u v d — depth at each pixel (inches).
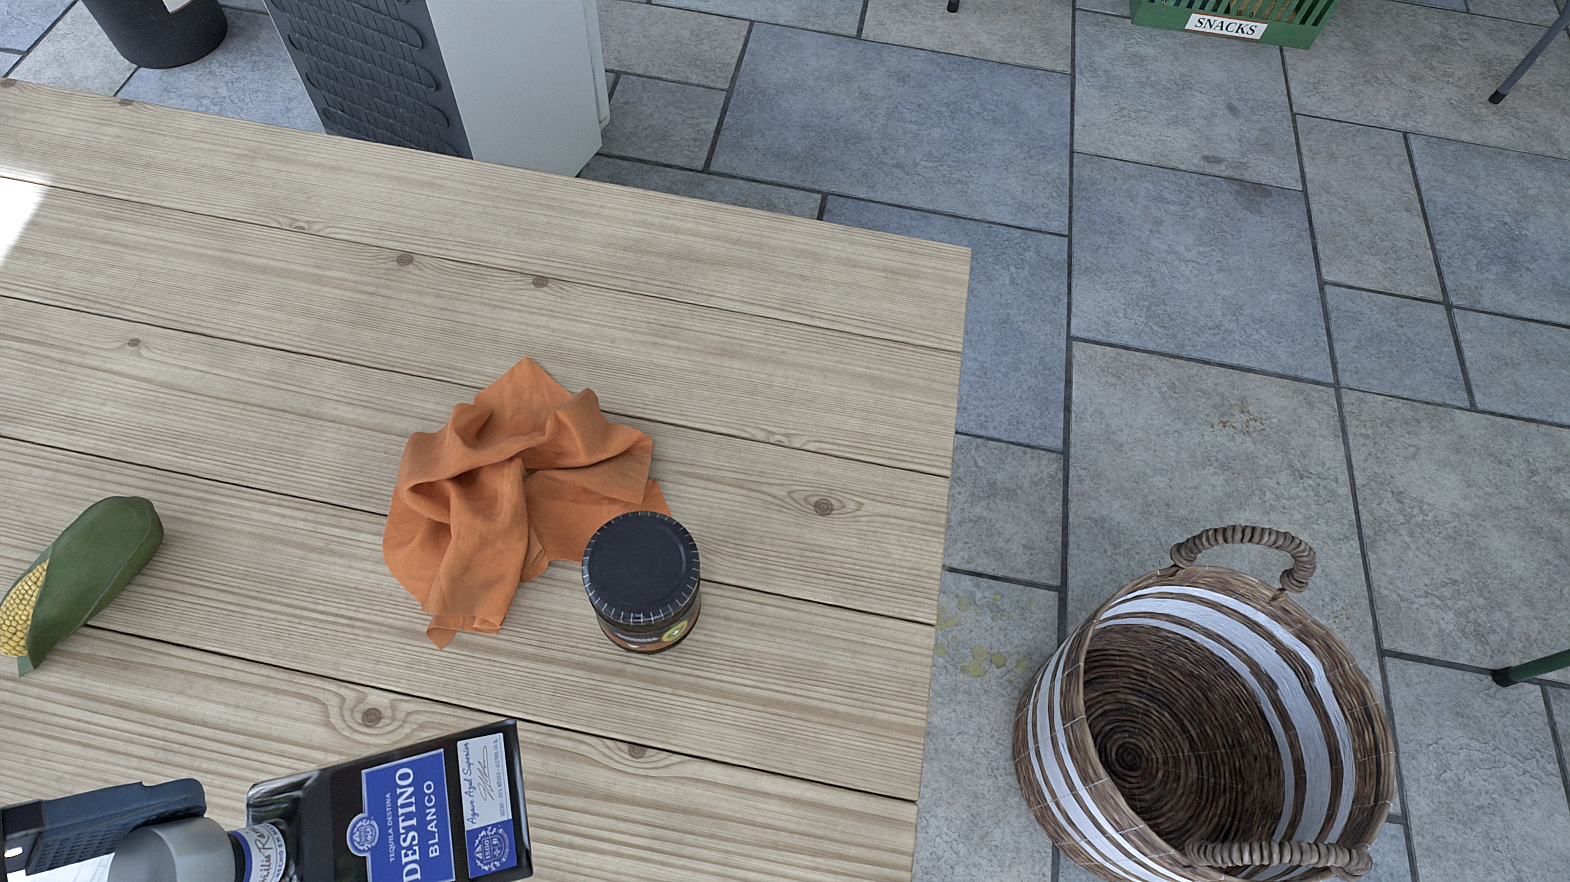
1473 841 54.07
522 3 60.86
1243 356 71.69
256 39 84.41
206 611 27.26
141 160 36.34
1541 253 79.15
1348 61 91.35
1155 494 64.98
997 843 52.67
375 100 62.73
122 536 26.24
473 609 27.34
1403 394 70.62
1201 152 83.38
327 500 29.35
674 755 25.93
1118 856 45.78
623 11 89.22
